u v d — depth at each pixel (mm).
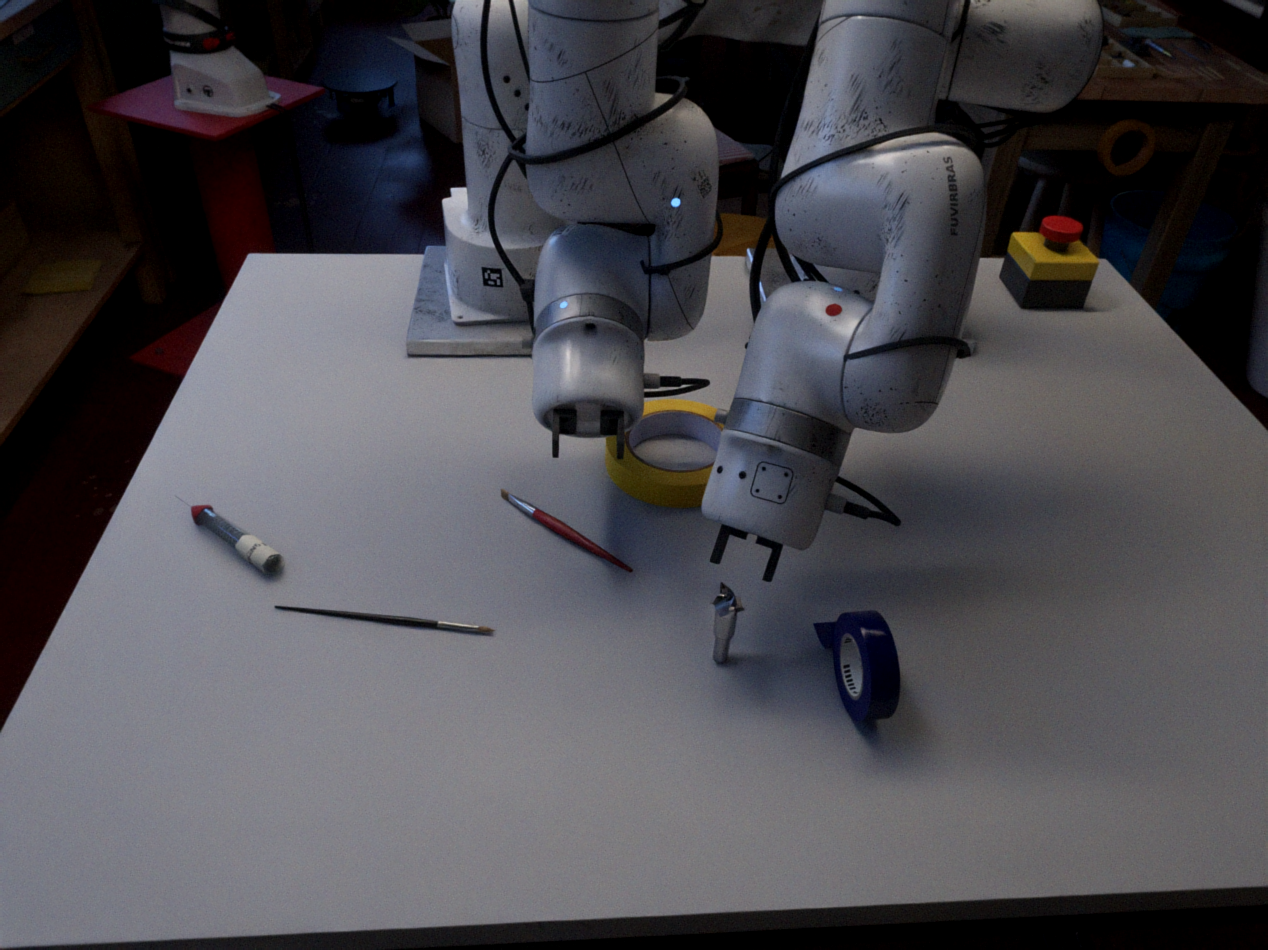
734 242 2127
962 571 713
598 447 809
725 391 880
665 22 697
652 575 696
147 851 520
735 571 703
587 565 701
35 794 543
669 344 938
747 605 678
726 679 627
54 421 2198
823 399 579
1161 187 2892
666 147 612
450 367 891
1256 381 2492
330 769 564
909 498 775
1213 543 748
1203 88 1893
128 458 2108
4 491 2010
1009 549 733
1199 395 908
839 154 561
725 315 985
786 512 589
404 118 3750
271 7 3694
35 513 1963
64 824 530
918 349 547
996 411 874
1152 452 836
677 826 545
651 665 633
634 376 650
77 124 2413
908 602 686
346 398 847
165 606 654
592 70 576
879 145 556
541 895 511
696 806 555
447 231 908
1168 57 2042
